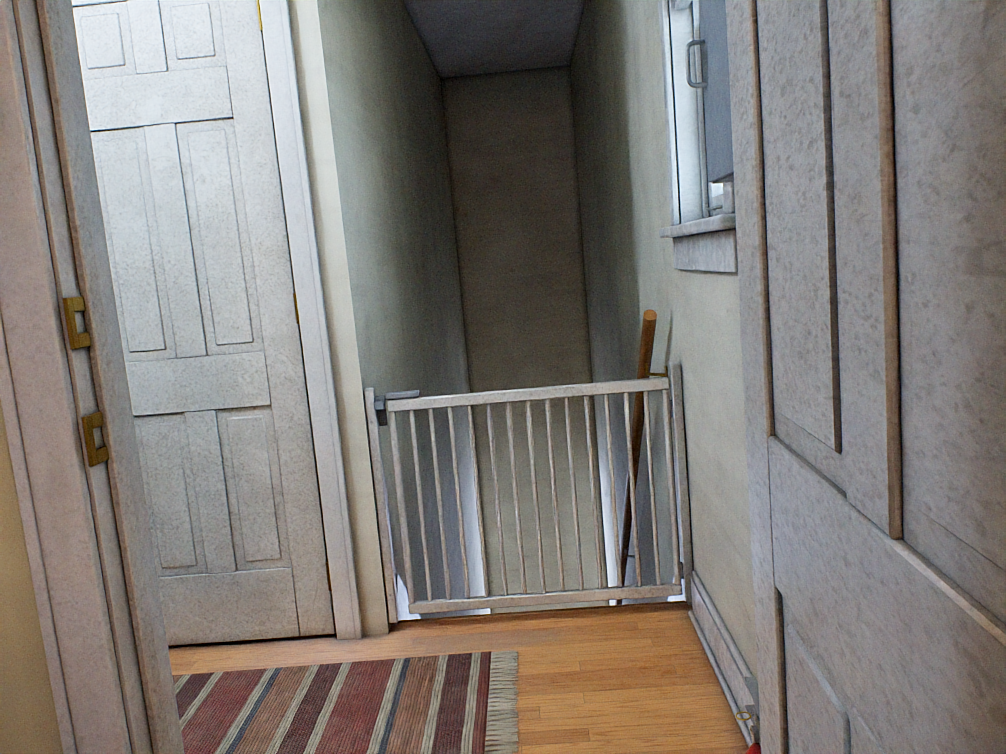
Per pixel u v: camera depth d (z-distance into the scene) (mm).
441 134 6015
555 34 5361
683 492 2580
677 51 2290
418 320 3961
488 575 6848
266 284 2526
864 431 595
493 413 6657
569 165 6368
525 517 6769
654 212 2816
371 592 2651
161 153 2482
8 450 1039
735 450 1919
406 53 4382
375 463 2600
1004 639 418
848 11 561
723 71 1368
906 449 542
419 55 5002
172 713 1201
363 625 2667
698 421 2334
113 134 2486
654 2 2498
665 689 2187
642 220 3114
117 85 2458
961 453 455
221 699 2335
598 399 6119
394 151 3659
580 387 2552
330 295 2523
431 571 3716
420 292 4120
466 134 6361
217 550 2649
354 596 2628
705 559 2408
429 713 2163
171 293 2539
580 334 6545
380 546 2641
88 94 2464
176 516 2641
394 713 2179
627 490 3654
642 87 2864
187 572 2671
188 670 2543
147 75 2451
